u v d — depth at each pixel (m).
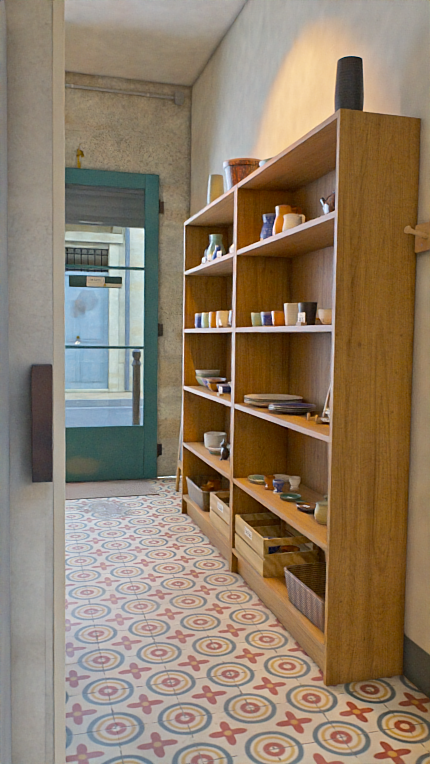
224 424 4.068
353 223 1.977
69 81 4.666
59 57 1.048
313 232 2.277
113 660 2.202
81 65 4.547
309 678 2.103
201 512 3.622
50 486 1.089
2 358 0.839
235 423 2.989
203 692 2.012
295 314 2.504
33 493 1.083
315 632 2.169
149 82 4.824
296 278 2.957
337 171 1.959
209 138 4.421
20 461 1.073
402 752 1.734
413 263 2.043
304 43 2.878
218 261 3.222
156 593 2.778
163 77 4.740
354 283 1.991
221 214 3.558
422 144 2.012
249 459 3.020
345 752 1.731
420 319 2.029
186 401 3.990
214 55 4.295
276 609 2.552
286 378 3.044
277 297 3.005
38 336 1.068
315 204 2.756
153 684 2.055
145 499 4.364
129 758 1.694
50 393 1.038
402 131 2.002
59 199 1.062
